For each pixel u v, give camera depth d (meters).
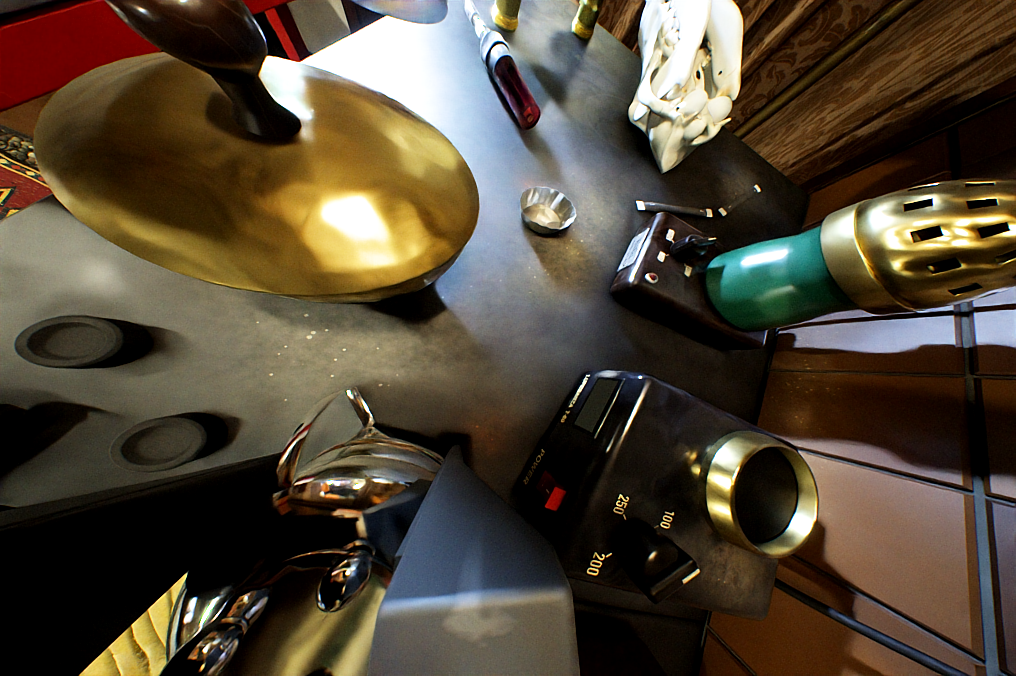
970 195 0.096
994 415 0.134
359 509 0.063
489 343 0.163
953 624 0.111
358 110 0.074
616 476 0.103
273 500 0.061
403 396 0.142
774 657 0.143
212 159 0.060
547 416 0.166
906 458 0.148
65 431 0.101
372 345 0.141
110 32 0.131
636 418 0.111
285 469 0.068
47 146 0.061
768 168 0.318
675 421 0.117
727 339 0.199
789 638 0.143
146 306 0.115
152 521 0.052
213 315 0.122
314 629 0.054
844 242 0.118
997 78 0.250
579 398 0.152
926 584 0.121
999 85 0.237
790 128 0.501
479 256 0.171
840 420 0.180
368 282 0.079
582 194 0.211
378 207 0.074
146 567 0.051
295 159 0.065
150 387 0.111
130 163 0.058
